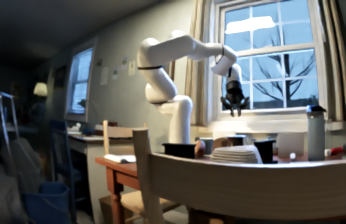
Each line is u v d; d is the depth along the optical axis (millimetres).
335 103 1193
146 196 261
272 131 1346
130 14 2190
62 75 2758
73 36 2537
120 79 2017
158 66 750
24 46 2463
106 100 2059
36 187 667
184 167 243
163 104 889
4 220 464
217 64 938
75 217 1021
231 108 834
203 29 1639
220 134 1312
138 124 1797
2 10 1253
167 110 881
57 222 685
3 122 558
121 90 1977
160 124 1699
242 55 1631
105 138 1046
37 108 2125
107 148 1034
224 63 924
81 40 2649
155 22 1974
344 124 1211
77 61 2737
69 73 2613
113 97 2014
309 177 199
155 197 269
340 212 184
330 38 1198
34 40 2346
